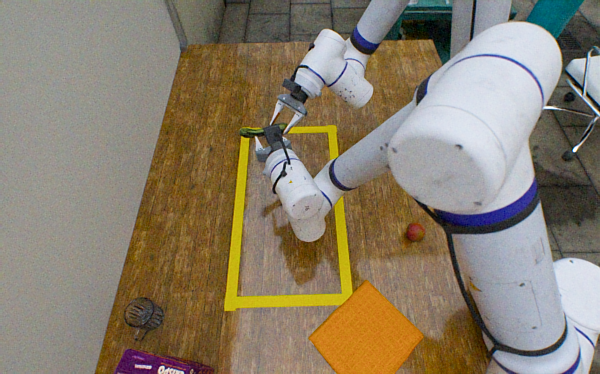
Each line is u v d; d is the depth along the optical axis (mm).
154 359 714
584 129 2347
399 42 1644
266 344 923
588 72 1957
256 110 1398
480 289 501
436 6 2047
